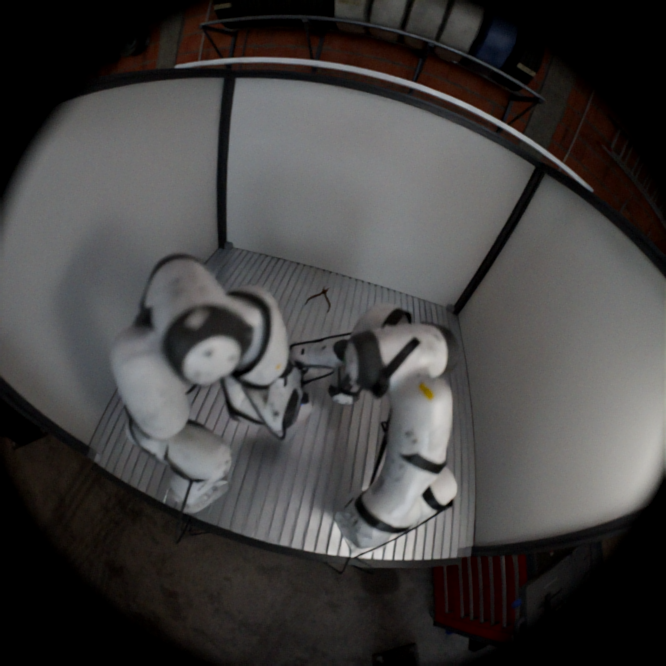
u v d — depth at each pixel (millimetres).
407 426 396
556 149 1594
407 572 1188
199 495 606
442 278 1375
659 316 286
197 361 254
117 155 470
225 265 1340
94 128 336
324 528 683
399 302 1438
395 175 1026
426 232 1201
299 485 762
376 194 1111
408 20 855
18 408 290
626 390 363
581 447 457
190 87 583
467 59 1101
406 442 399
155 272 318
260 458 791
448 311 1484
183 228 999
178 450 418
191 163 851
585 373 524
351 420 952
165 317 260
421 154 929
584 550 499
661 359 267
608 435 380
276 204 1223
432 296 1477
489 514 699
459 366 1235
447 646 755
